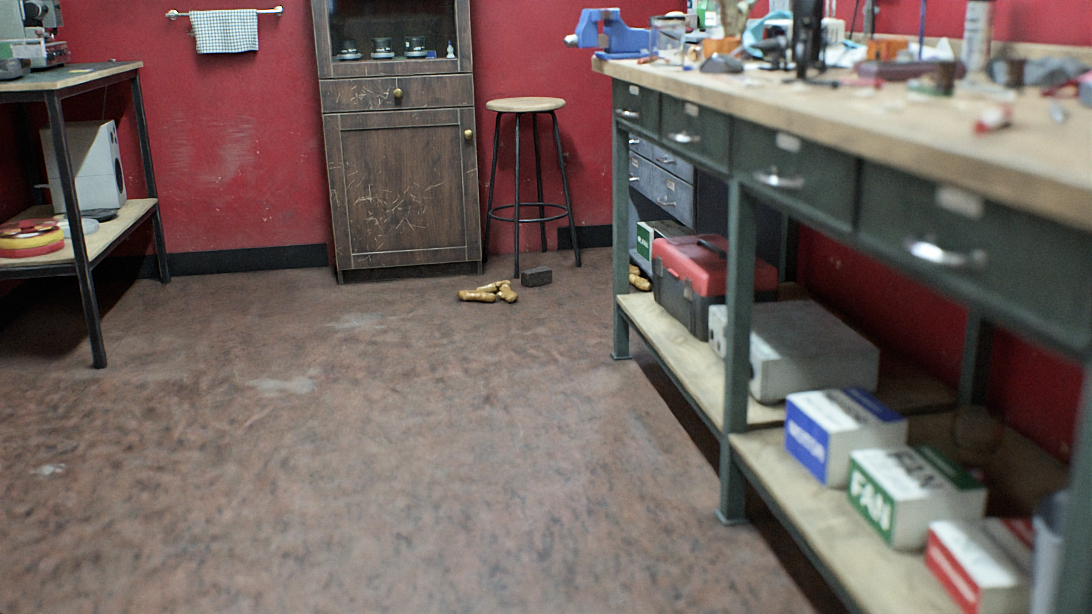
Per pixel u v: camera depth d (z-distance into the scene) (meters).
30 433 2.436
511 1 3.732
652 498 2.037
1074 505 0.895
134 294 3.612
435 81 3.464
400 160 3.538
